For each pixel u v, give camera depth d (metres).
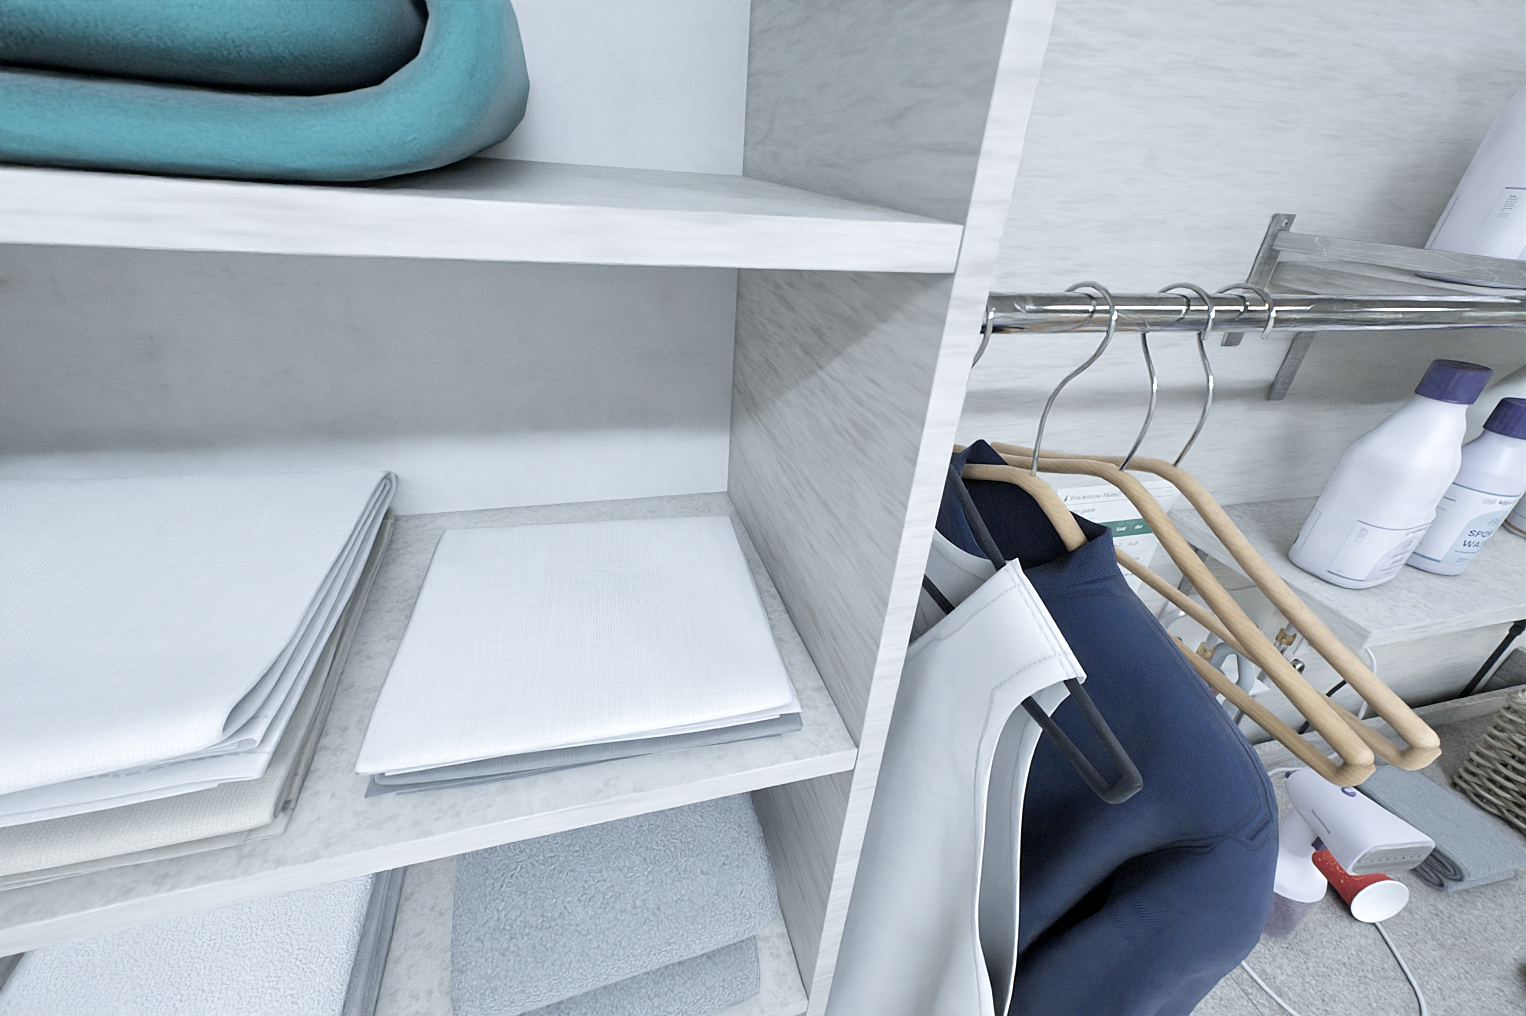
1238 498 0.969
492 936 0.412
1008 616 0.349
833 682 0.427
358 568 0.449
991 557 0.371
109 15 0.166
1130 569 0.534
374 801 0.343
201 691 0.308
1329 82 0.682
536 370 0.566
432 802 0.345
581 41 0.466
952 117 0.257
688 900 0.445
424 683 0.384
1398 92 0.712
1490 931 0.968
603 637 0.432
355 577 0.441
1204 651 1.022
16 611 0.370
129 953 0.464
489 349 0.547
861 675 0.382
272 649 0.343
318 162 0.189
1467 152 0.778
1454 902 1.002
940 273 0.272
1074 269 0.702
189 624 0.370
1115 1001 0.392
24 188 0.175
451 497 0.599
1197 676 0.356
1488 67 0.729
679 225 0.224
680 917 0.440
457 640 0.419
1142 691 0.367
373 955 0.510
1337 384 0.910
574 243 0.217
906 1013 0.552
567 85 0.476
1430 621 0.737
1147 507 0.454
